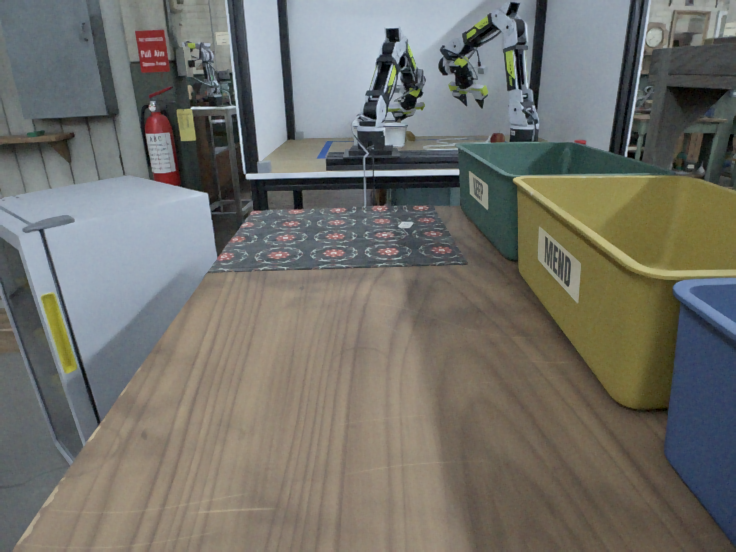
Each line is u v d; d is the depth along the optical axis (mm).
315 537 307
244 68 1429
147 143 1956
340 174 1561
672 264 700
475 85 1790
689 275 343
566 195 684
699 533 300
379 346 527
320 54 2270
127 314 1176
